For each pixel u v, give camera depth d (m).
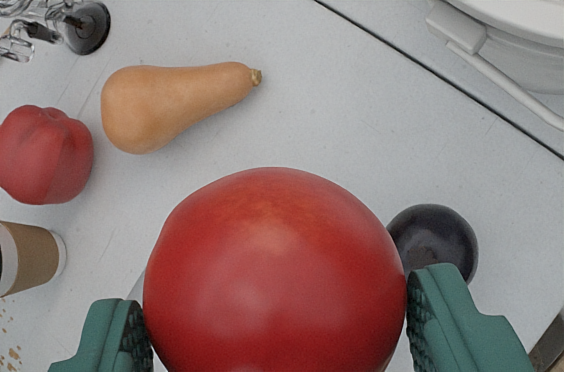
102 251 0.504
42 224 0.526
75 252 0.513
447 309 0.126
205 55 0.483
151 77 0.436
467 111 0.419
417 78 0.430
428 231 0.354
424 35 0.430
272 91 0.464
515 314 0.401
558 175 0.397
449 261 0.350
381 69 0.439
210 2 0.485
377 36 0.449
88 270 0.508
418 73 0.430
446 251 0.350
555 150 0.401
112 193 0.504
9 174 0.447
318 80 0.453
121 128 0.432
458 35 0.261
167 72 0.443
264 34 0.468
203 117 0.455
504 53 0.312
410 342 0.152
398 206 0.430
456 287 0.132
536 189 0.401
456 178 0.419
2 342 0.536
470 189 0.415
